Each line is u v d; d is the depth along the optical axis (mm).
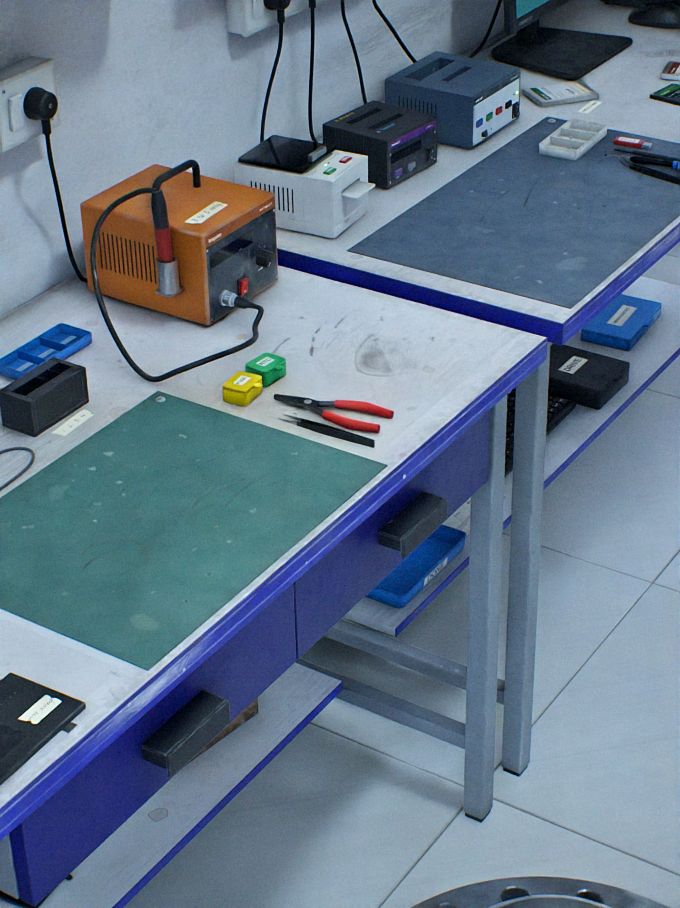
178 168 2135
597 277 2224
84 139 2209
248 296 2175
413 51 2841
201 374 2028
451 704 2697
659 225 2357
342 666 2781
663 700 2695
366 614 2629
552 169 2529
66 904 2137
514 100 2669
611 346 3332
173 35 2303
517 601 2394
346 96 2706
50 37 2103
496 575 2264
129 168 2302
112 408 1965
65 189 2204
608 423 3113
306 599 1849
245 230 2129
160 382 2014
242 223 2119
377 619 2618
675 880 2372
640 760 2579
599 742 2615
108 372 2036
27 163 2131
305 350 2074
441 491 2060
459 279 2227
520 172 2522
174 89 2336
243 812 2501
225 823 2482
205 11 2347
